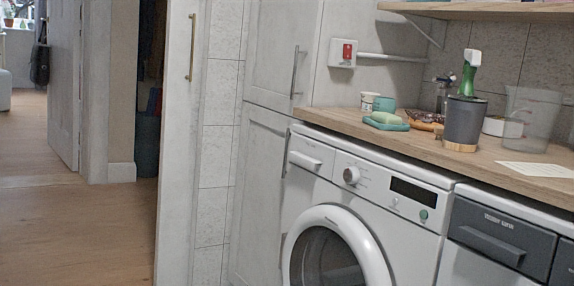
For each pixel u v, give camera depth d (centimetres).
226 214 198.2
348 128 128.5
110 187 328.4
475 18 148.3
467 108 104.4
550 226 83.8
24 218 265.5
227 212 198.2
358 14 154.9
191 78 178.1
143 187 335.3
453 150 107.7
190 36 178.0
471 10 125.3
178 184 190.2
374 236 121.9
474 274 97.0
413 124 130.3
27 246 234.6
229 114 187.7
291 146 149.5
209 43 176.3
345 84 159.1
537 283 86.5
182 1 173.3
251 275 188.9
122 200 307.1
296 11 157.4
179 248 197.4
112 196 312.2
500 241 91.0
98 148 326.7
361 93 153.5
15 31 682.7
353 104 163.1
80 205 291.9
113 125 329.5
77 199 300.9
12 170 341.6
